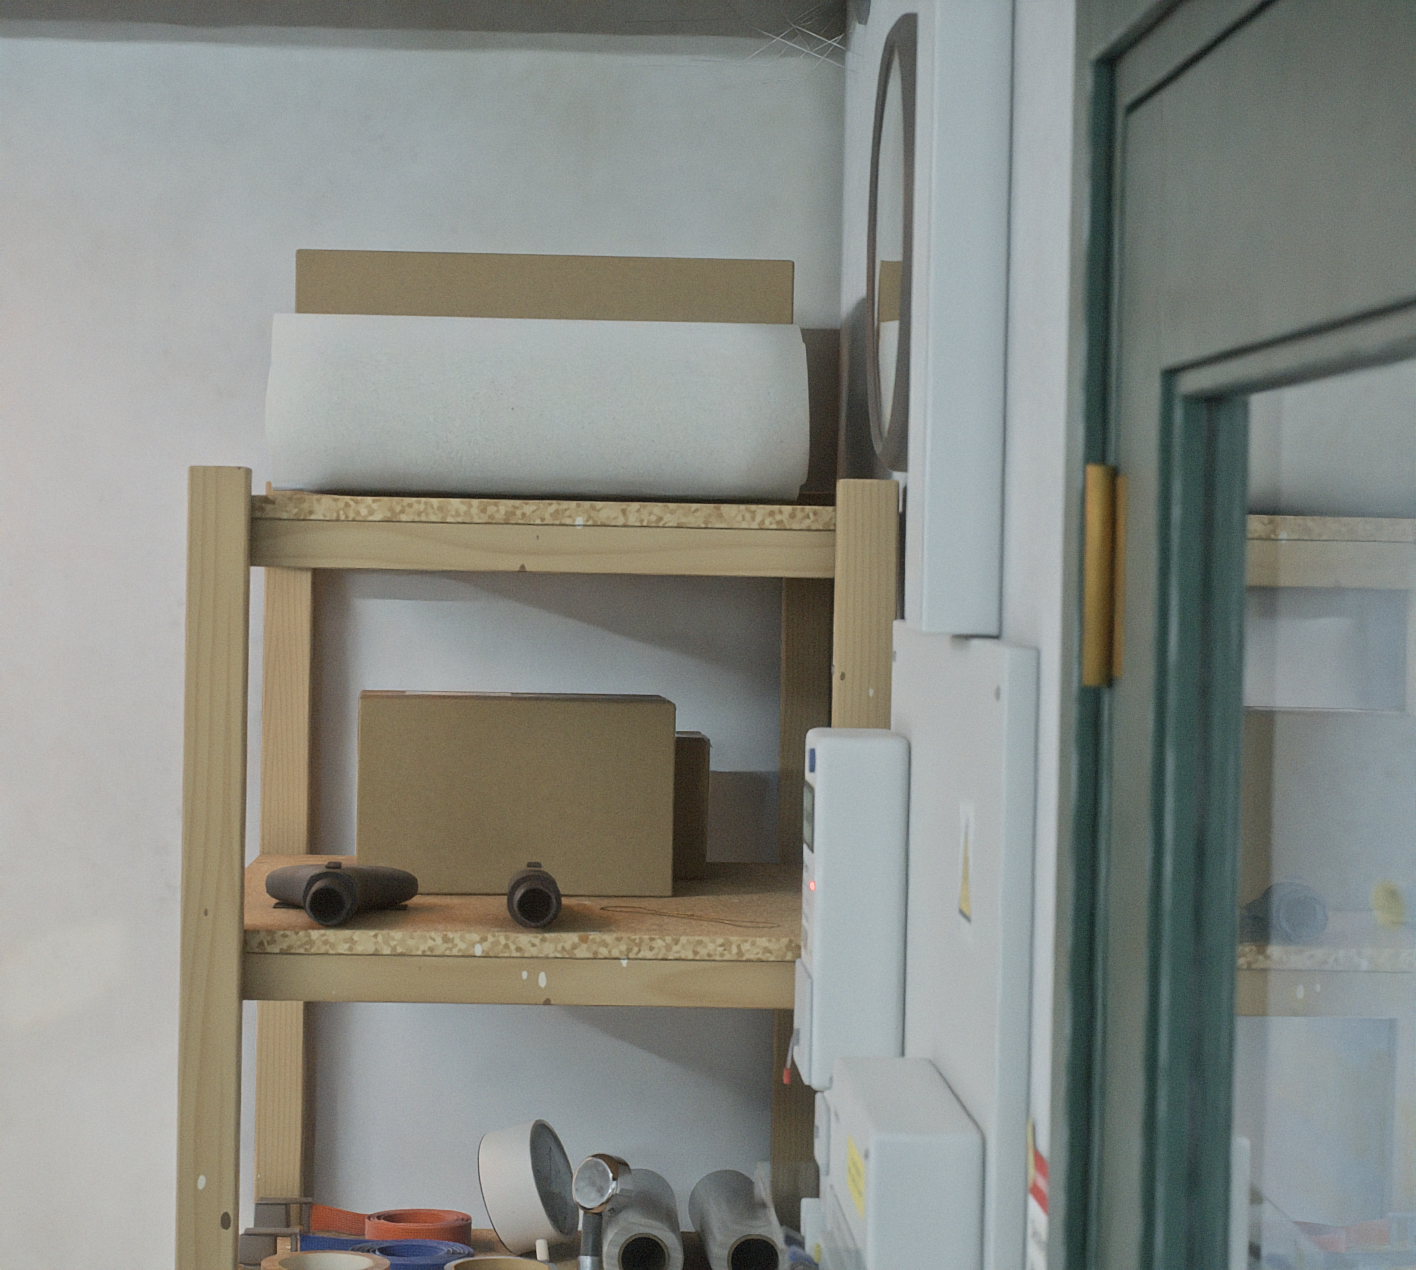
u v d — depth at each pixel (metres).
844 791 2.381
